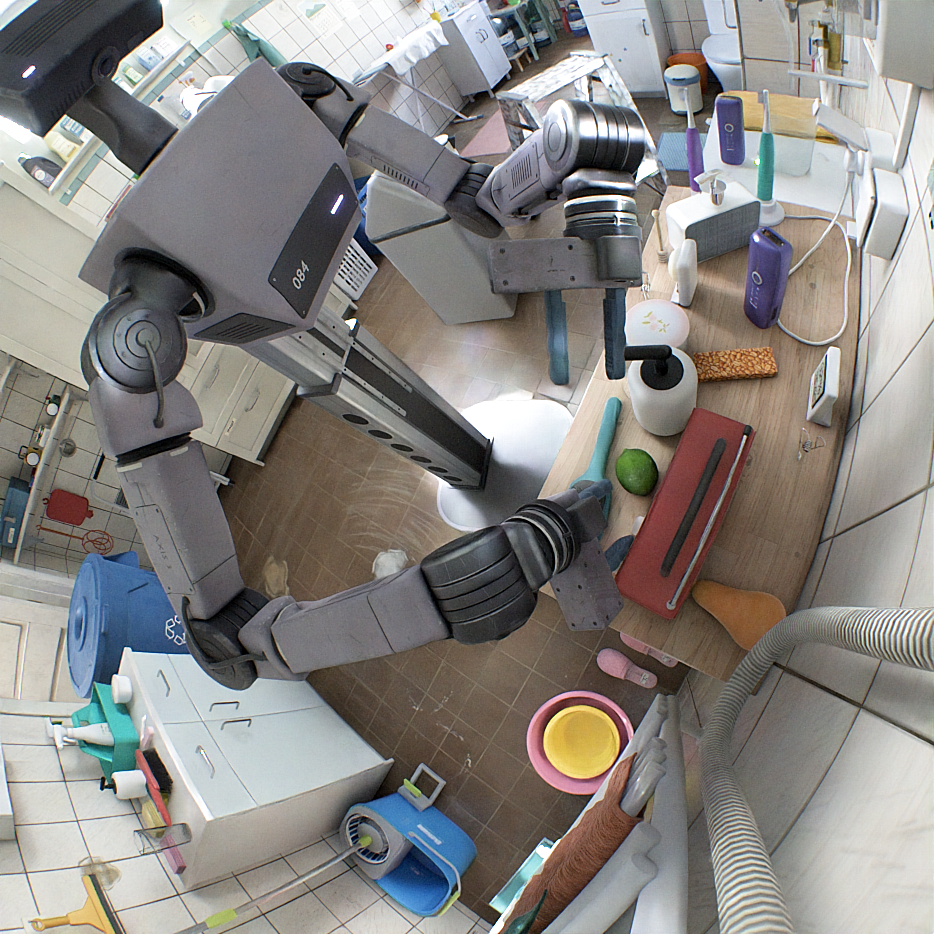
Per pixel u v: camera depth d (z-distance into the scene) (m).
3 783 0.461
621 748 1.037
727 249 0.539
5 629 1.224
